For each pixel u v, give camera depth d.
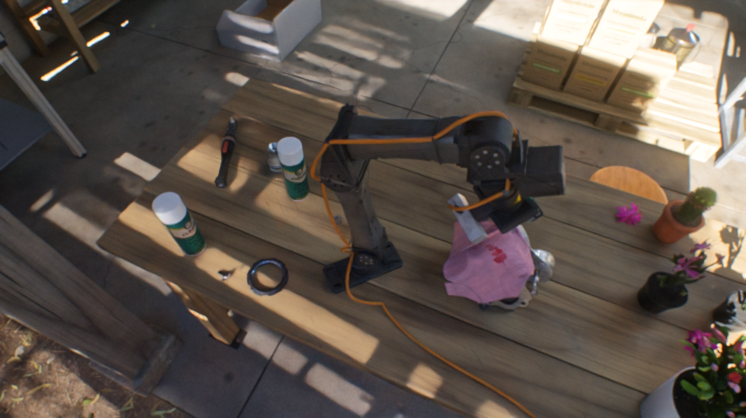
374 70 2.751
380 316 0.940
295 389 1.597
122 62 2.783
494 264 0.830
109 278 1.857
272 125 1.295
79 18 2.540
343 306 0.953
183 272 0.997
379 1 3.268
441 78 2.711
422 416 1.547
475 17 3.151
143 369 1.515
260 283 0.983
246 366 1.645
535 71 2.409
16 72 1.805
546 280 0.939
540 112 2.518
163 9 3.179
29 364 1.632
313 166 0.636
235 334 1.699
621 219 1.091
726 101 2.399
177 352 1.653
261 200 1.124
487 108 2.547
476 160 0.564
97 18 3.105
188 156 1.214
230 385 1.602
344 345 0.901
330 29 3.029
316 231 1.069
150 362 1.530
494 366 0.878
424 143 0.584
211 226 1.074
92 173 2.213
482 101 2.584
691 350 0.895
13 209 2.070
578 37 2.167
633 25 2.008
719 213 2.107
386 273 1.002
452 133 0.564
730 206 2.135
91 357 1.253
